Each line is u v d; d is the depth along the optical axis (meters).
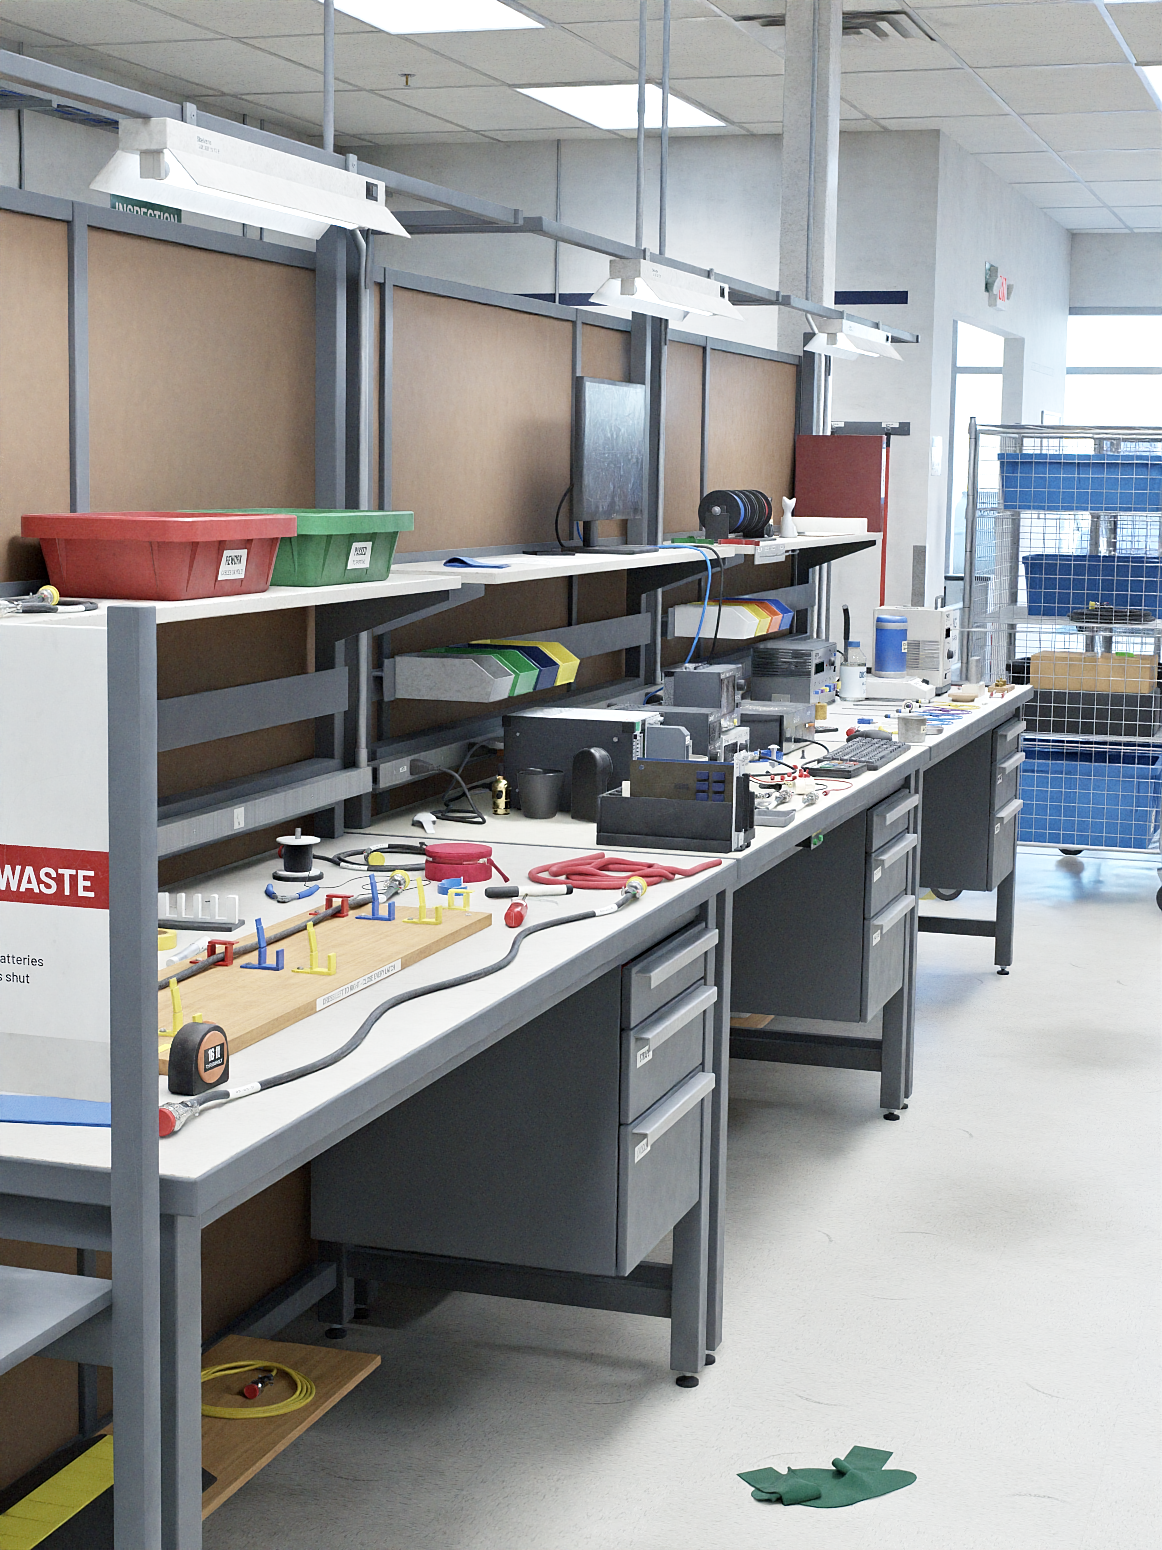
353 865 3.878
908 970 5.879
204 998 2.852
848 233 10.891
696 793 4.132
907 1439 3.908
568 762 4.526
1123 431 8.472
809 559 7.576
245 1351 3.808
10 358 3.242
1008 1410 4.036
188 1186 2.201
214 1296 3.984
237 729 3.758
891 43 8.472
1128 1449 3.882
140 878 2.098
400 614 4.105
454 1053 2.814
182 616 3.123
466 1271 4.224
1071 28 8.251
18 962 2.156
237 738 3.955
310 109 10.421
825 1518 3.608
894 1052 5.799
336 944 3.185
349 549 3.700
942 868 7.133
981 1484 3.738
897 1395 4.094
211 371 3.798
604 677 5.828
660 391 5.843
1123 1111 5.947
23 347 3.272
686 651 6.512
